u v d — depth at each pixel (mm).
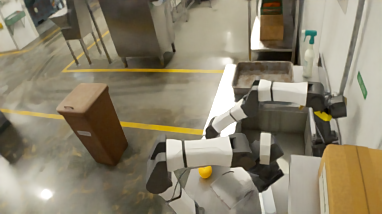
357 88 786
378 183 293
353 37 748
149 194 2089
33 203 2194
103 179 2293
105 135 2191
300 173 408
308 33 1305
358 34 787
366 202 278
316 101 758
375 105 625
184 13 4974
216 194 934
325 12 1392
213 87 3123
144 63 3962
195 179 1051
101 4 3276
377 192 284
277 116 1374
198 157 587
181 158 576
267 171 693
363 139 704
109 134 2249
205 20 4952
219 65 3508
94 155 2374
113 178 2283
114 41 3647
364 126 702
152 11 3199
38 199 2223
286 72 1527
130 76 3716
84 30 3988
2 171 2611
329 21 1275
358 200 283
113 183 2239
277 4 4035
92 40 5335
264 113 1388
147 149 2495
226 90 1497
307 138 1242
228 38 4130
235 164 612
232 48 3833
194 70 3522
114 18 3373
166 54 4070
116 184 2225
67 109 1937
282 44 3166
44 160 2632
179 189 684
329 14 1277
